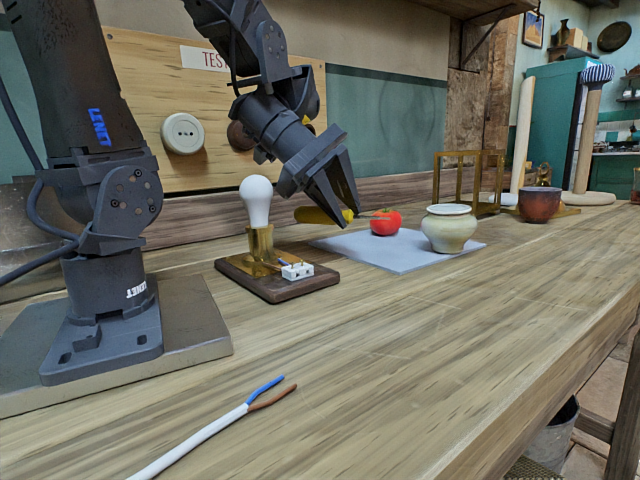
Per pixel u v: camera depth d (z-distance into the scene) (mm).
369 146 919
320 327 318
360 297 380
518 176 922
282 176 425
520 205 697
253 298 390
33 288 422
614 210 794
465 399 219
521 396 226
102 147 263
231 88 647
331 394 229
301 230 729
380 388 232
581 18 5041
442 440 189
